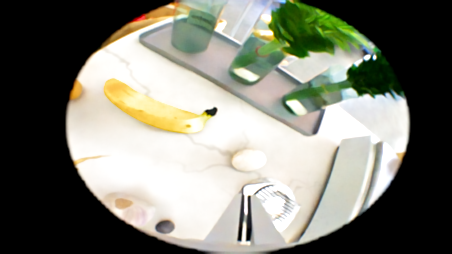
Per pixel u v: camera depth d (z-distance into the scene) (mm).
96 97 197
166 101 236
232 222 51
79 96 186
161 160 204
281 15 149
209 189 213
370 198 195
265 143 276
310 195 272
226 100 278
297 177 275
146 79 236
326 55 2439
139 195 177
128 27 271
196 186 208
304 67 2001
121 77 221
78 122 176
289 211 212
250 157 207
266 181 241
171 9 406
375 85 181
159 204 182
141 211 138
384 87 179
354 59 2974
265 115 299
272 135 288
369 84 189
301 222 245
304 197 265
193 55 284
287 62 1893
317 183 288
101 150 179
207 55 296
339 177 267
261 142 273
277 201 221
